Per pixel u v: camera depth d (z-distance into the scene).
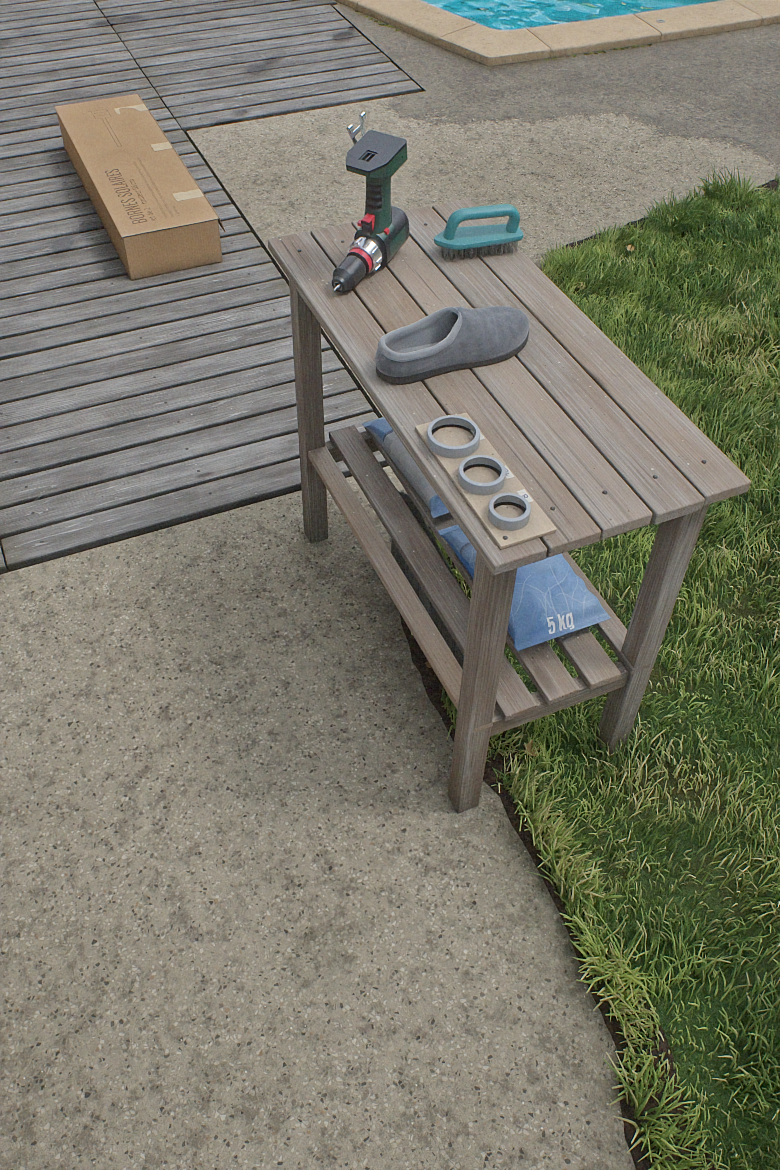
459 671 1.775
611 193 3.524
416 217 1.931
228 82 4.064
